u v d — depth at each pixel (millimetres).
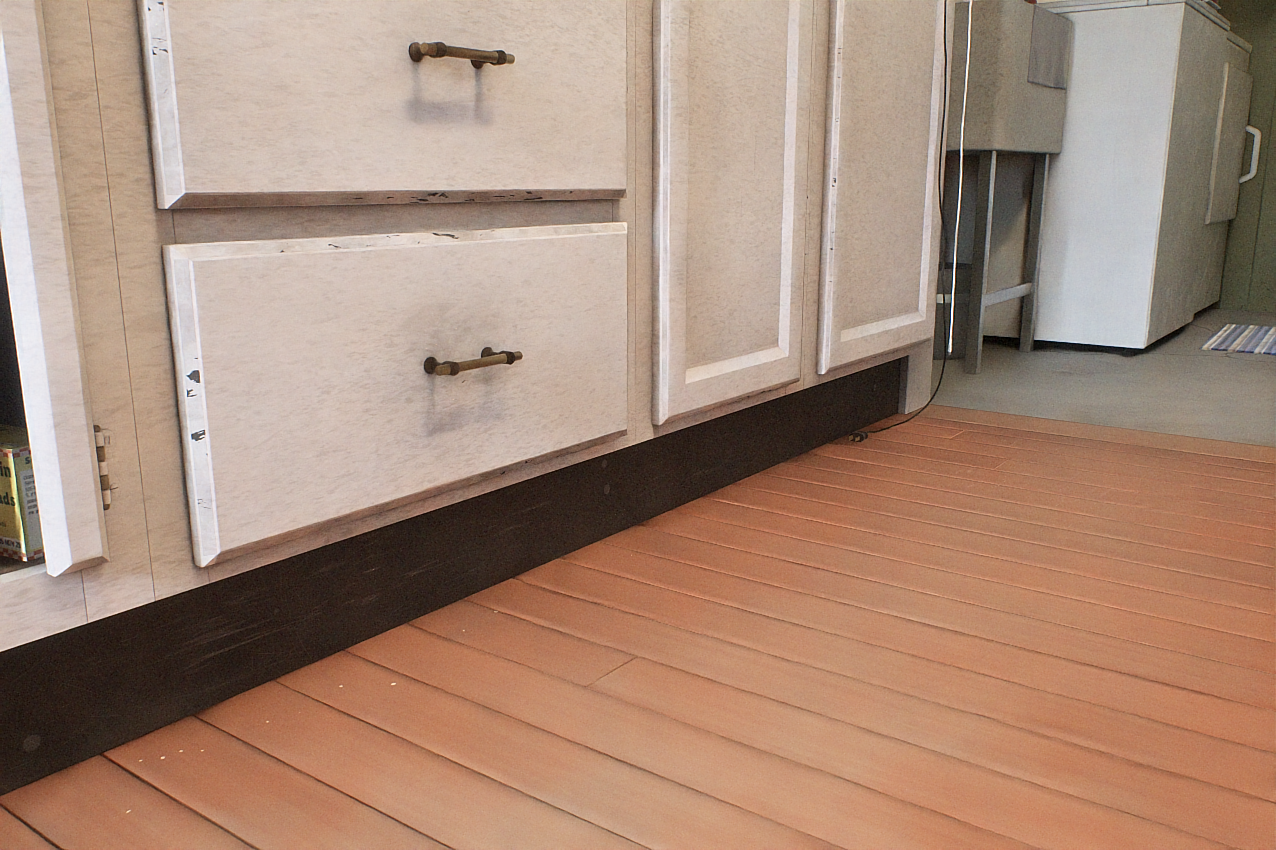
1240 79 3447
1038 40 2527
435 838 771
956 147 2505
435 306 1005
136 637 893
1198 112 2960
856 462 1793
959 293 2751
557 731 918
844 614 1165
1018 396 2339
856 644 1090
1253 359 2820
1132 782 840
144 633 898
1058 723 931
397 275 963
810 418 1851
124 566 813
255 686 996
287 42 841
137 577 822
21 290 712
